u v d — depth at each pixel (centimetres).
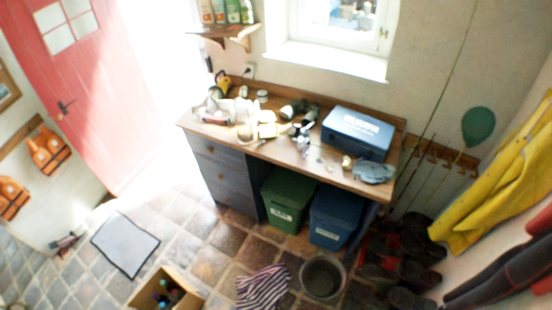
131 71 169.2
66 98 126.1
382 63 107.7
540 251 30.3
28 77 95.5
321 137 104.3
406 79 91.0
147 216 183.5
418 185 128.2
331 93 116.6
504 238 59.0
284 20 118.4
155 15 174.4
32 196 128.9
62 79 118.4
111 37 140.2
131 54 162.6
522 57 54.7
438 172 114.1
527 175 46.9
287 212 142.5
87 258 155.9
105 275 147.6
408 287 106.6
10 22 70.9
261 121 117.9
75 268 149.0
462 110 84.9
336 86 112.2
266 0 96.2
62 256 153.0
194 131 117.2
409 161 120.3
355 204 130.3
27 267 143.2
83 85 135.1
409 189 134.2
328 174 93.9
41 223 139.4
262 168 142.7
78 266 150.4
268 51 115.9
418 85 89.7
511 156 54.2
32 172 125.9
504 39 55.5
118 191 194.3
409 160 108.5
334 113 103.7
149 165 220.6
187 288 117.4
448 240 93.5
